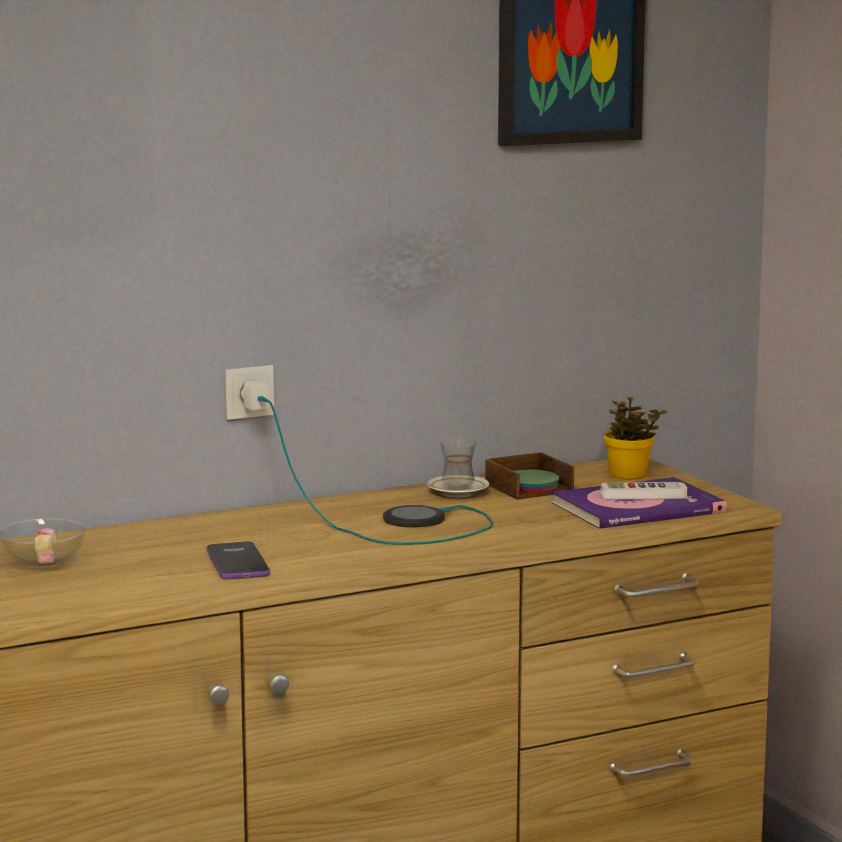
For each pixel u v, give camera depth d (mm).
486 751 3077
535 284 3451
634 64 3429
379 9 3211
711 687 3255
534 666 3085
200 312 3177
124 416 3155
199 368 3196
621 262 3522
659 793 3251
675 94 3501
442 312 3378
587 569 3093
